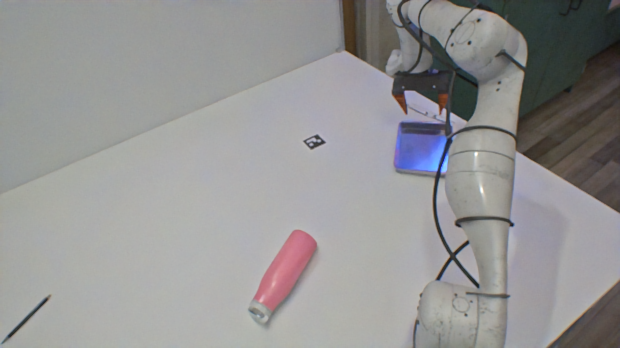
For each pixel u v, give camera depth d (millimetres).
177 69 1349
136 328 851
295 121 1344
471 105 1898
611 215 905
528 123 2251
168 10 1221
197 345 806
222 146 1293
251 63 1492
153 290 918
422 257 891
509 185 498
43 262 1023
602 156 1989
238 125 1370
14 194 1251
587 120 2206
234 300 872
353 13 1879
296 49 1565
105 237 1061
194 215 1080
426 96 2155
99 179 1250
